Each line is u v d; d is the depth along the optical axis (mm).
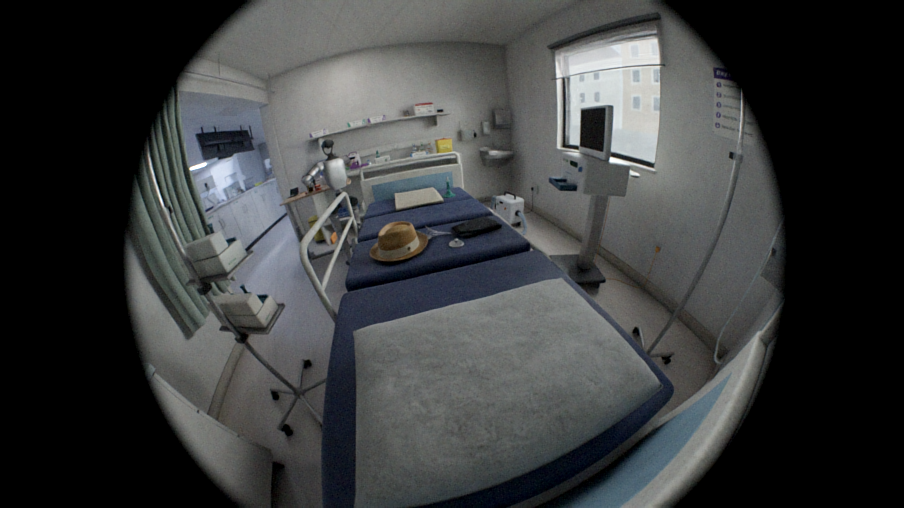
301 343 1325
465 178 3262
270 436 701
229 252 517
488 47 2240
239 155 4660
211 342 895
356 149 2613
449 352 363
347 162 1826
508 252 946
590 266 1575
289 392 890
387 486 193
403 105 2476
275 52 1169
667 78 712
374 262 922
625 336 470
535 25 1551
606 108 856
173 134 477
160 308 510
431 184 1905
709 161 689
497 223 1091
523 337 373
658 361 910
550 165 2392
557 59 1604
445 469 211
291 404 829
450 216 1294
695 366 767
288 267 2321
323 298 685
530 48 1846
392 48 1994
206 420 324
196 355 715
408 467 212
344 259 2346
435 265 887
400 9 1183
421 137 2776
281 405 888
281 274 2191
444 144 2527
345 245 2047
